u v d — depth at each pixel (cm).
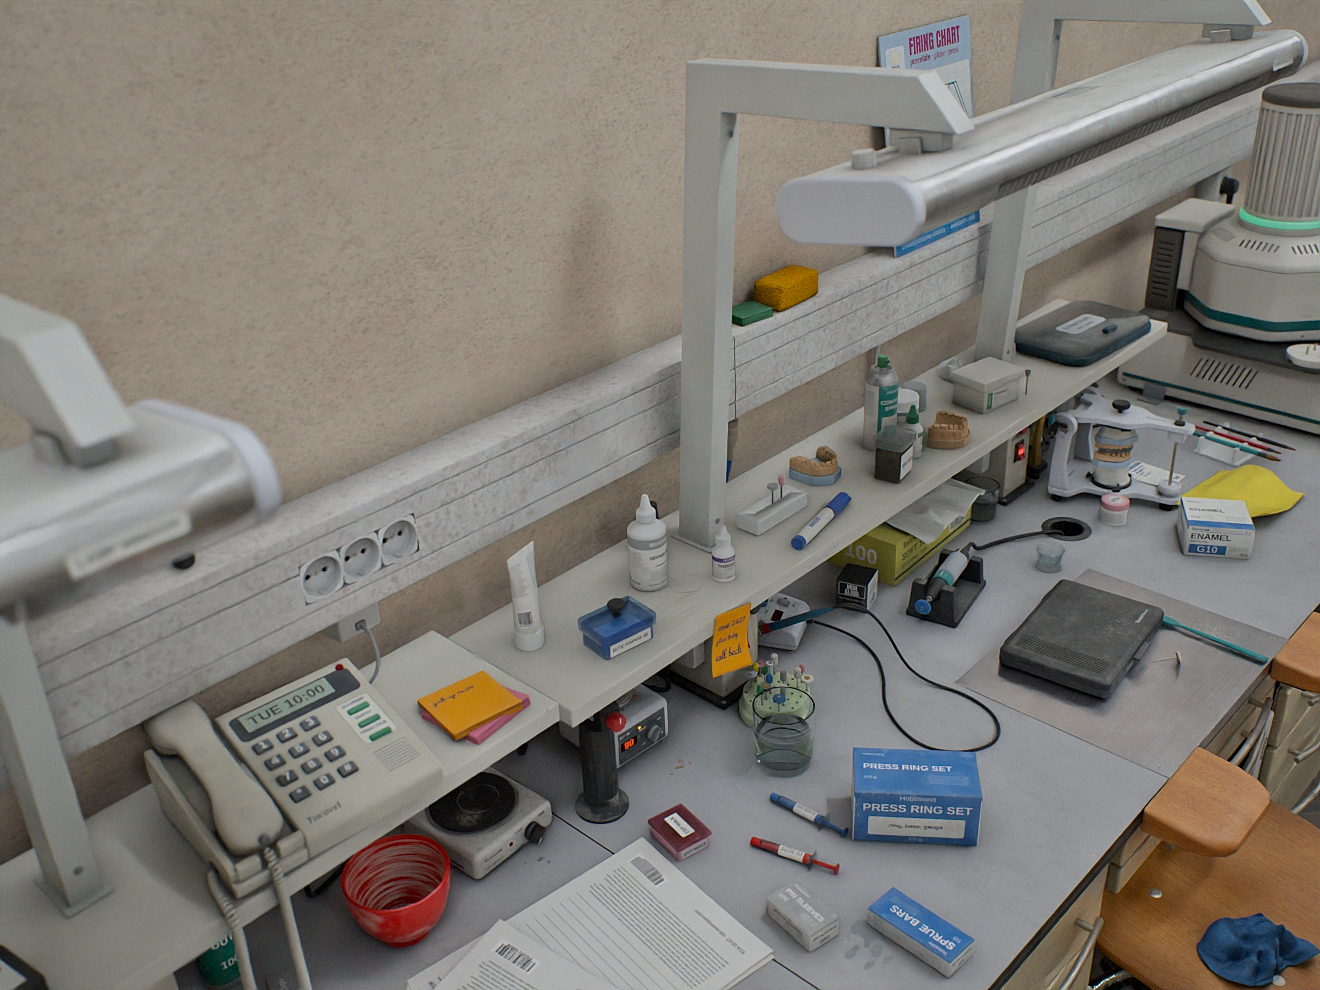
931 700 163.4
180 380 113.2
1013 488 209.6
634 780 152.3
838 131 172.4
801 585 188.5
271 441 121.9
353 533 124.7
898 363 201.6
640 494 164.6
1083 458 214.7
